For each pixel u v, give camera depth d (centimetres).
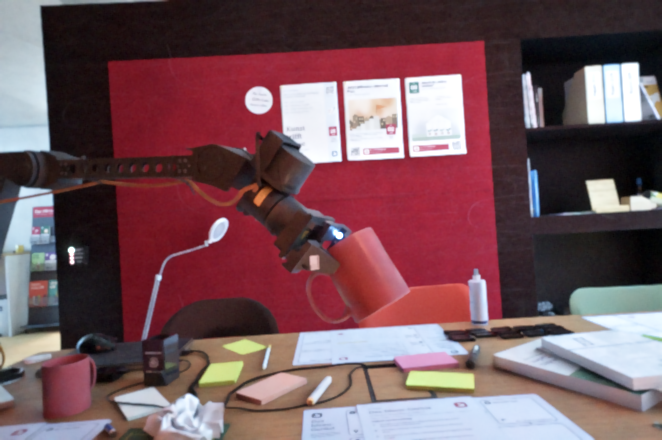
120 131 233.0
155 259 232.4
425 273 234.7
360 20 236.4
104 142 233.2
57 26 233.6
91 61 233.7
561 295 283.6
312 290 233.6
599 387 78.0
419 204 235.1
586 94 241.5
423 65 236.1
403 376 94.0
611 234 284.7
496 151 236.7
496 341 115.3
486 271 235.3
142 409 84.1
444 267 234.9
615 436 65.4
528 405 76.7
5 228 86.9
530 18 237.9
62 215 232.4
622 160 280.3
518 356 94.2
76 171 75.6
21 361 126.2
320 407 81.1
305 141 234.5
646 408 73.3
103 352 121.6
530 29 237.9
